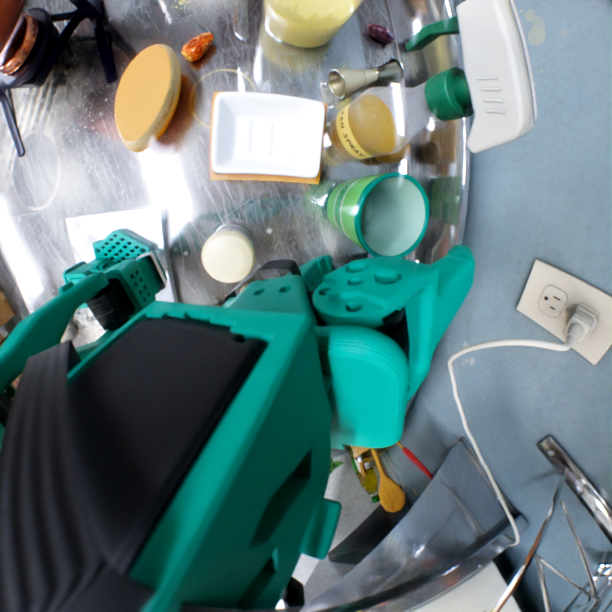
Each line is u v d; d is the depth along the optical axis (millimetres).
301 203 254
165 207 213
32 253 165
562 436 106
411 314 51
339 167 240
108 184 175
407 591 97
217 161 169
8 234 133
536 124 92
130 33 85
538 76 62
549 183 107
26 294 150
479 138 76
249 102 150
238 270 216
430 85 76
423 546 158
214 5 95
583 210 82
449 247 236
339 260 309
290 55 153
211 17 105
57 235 174
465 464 252
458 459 265
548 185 109
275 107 160
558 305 123
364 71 157
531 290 155
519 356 181
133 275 145
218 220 240
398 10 113
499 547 99
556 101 62
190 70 138
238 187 226
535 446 140
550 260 129
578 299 101
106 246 183
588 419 80
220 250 201
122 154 164
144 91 110
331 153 229
